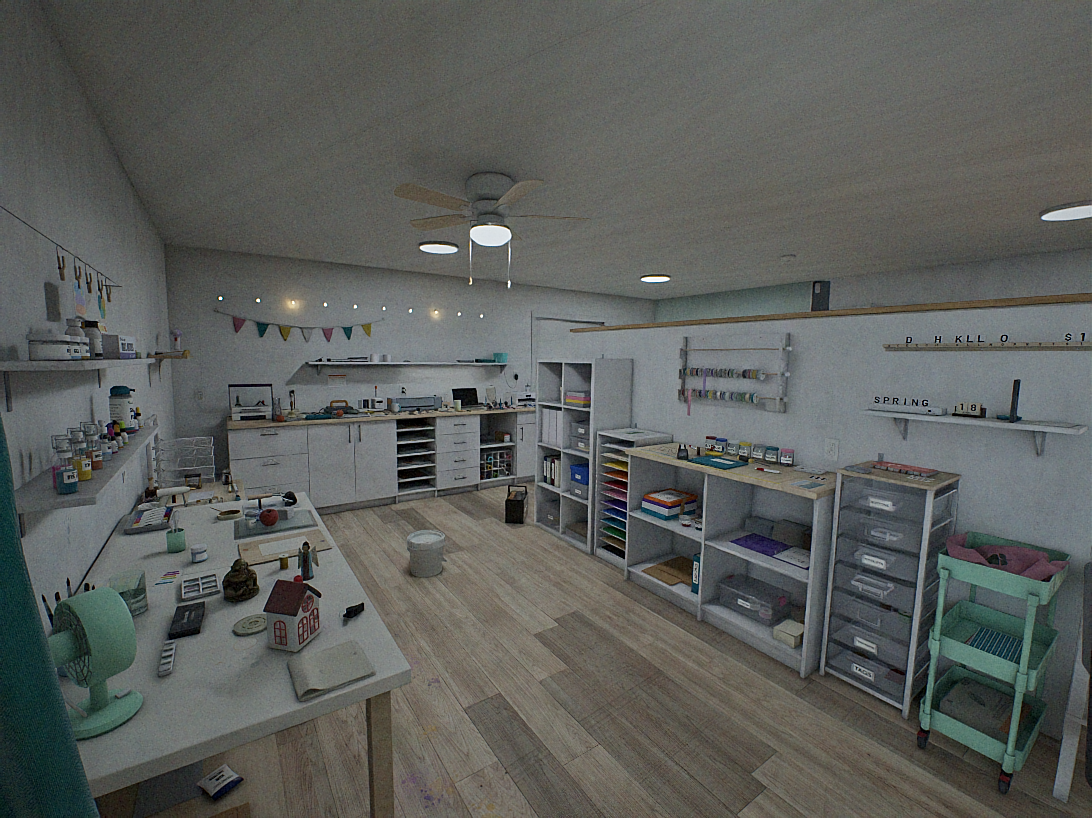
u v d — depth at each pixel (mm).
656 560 3239
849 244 3774
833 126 1887
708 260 4488
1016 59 1427
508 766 1686
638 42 1408
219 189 2699
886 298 4877
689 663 2283
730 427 2963
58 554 1218
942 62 1458
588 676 2182
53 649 776
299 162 2319
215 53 1469
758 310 6066
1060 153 2054
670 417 3361
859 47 1402
